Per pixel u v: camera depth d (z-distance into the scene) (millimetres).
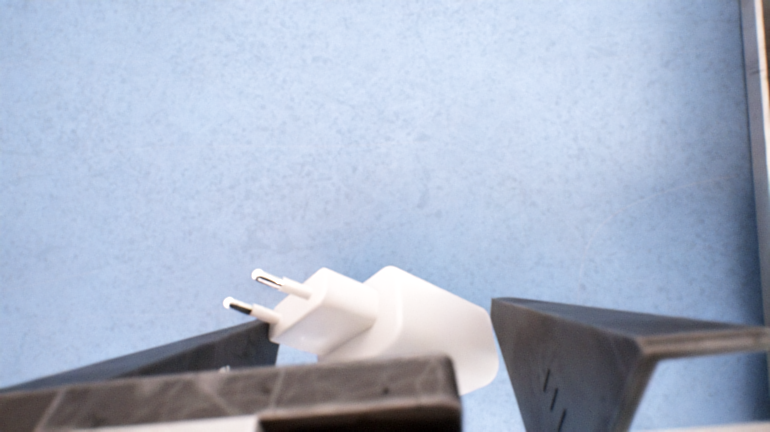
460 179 224
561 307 106
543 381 104
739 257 210
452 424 54
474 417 215
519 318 120
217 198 233
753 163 211
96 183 239
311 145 231
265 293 227
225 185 233
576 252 217
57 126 243
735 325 64
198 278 230
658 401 209
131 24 244
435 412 52
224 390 55
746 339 59
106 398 55
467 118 226
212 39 240
